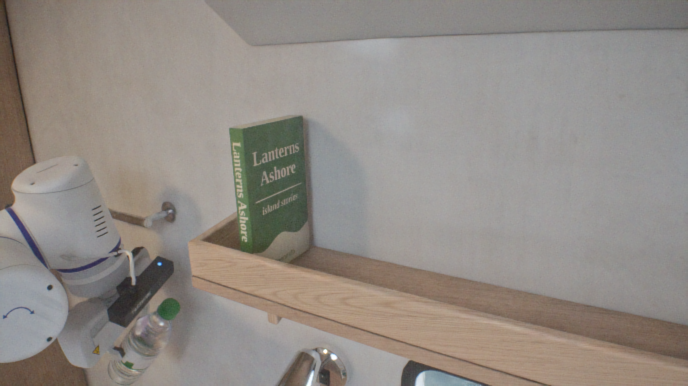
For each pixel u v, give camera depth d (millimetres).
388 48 485
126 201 825
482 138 458
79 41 778
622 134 391
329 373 637
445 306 365
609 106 391
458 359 368
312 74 544
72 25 778
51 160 611
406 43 473
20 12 863
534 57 413
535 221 451
